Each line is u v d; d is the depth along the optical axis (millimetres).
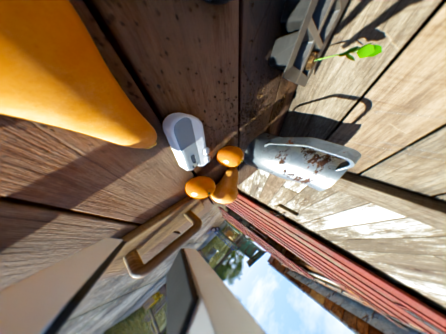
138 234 176
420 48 172
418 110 210
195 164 160
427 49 170
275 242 4004
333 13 163
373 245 587
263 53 158
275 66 176
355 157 168
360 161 322
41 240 106
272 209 1059
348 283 1018
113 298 1993
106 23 68
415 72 187
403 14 163
